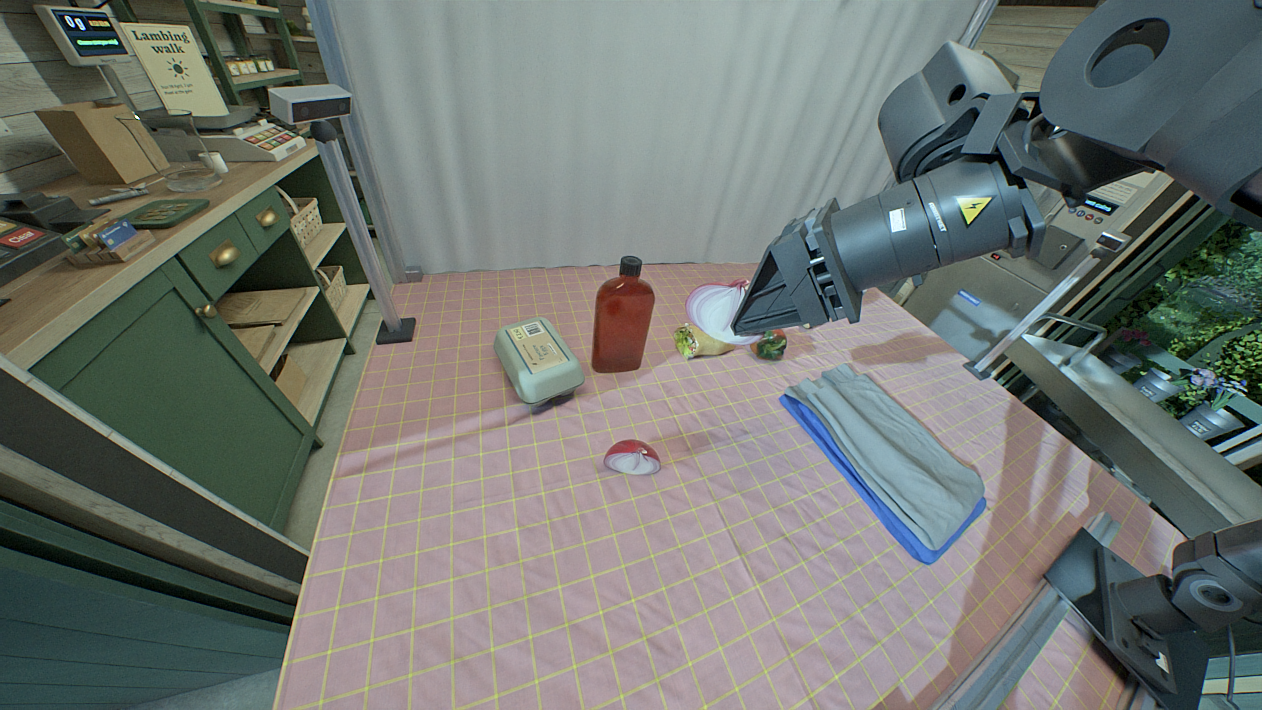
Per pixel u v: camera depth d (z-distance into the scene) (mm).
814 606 365
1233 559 274
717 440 527
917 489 477
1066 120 118
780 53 655
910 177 213
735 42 617
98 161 722
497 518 382
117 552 349
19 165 655
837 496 483
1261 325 1613
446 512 375
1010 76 1975
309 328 1384
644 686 289
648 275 876
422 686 258
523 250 775
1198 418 1435
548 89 572
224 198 797
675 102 665
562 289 762
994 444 627
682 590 360
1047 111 125
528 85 557
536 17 494
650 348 663
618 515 413
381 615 289
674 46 590
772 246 226
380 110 501
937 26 709
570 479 438
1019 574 423
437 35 468
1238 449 1381
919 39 725
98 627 353
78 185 731
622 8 523
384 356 528
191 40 885
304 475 1100
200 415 685
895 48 720
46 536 272
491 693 266
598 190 741
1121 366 1702
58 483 309
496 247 740
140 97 974
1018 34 1969
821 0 606
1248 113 72
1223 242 1681
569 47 541
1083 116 113
